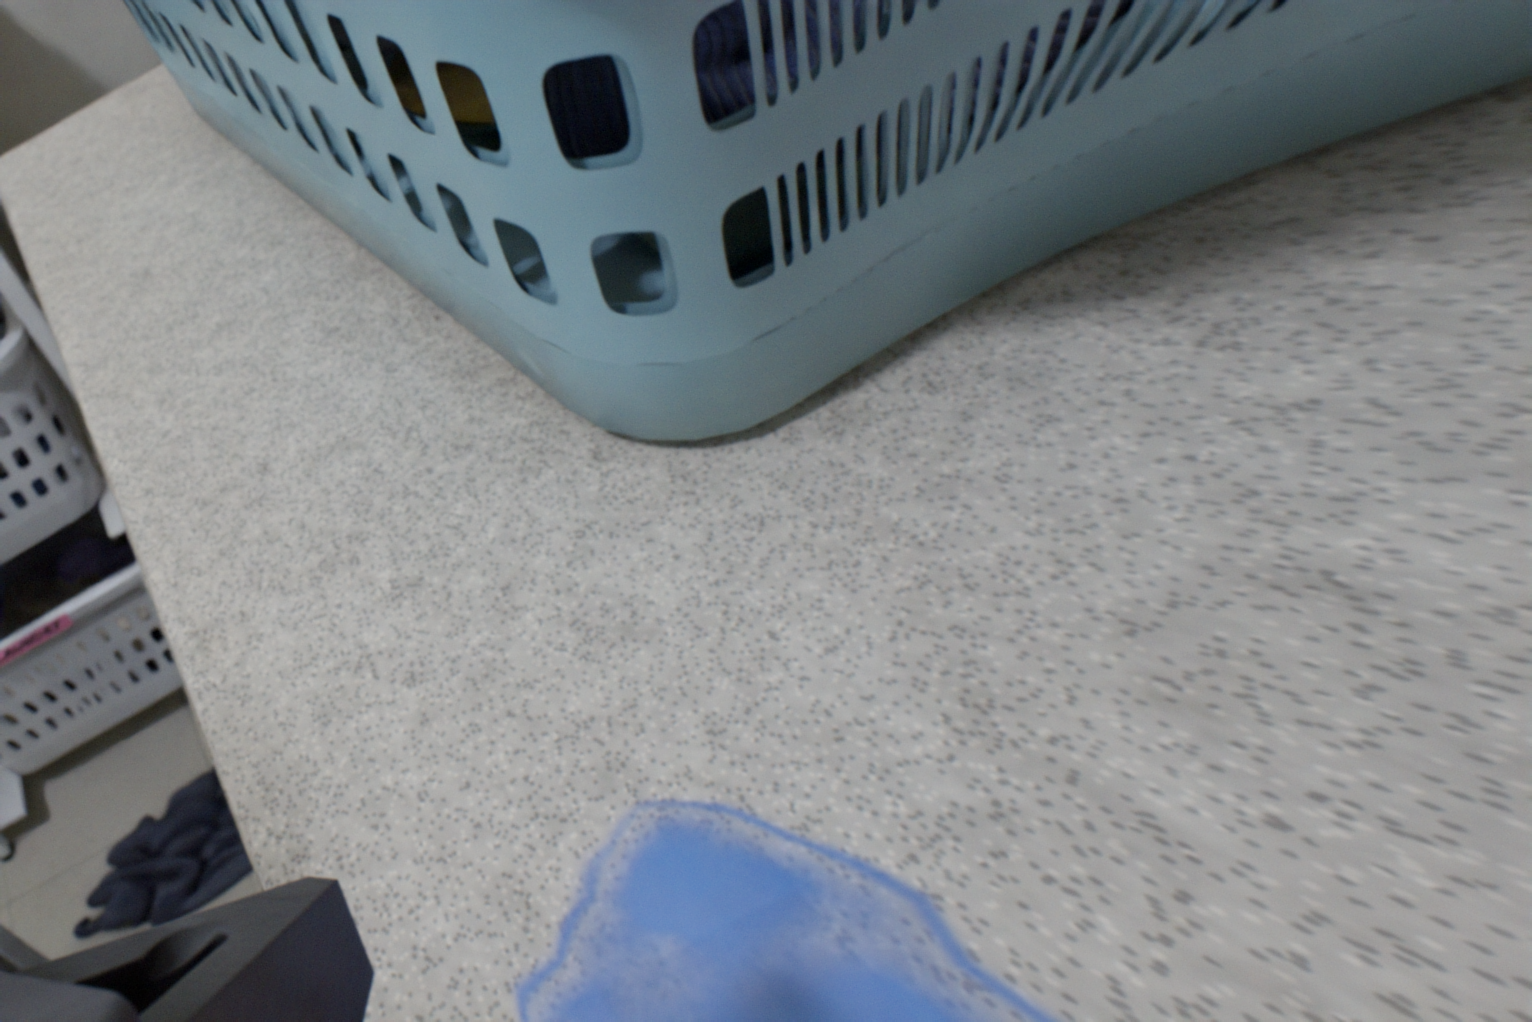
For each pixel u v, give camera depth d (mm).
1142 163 261
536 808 236
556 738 245
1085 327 266
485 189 242
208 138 563
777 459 273
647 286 334
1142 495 235
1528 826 196
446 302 349
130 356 440
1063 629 221
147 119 618
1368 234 266
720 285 234
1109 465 241
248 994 103
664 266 235
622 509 283
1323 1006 186
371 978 127
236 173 519
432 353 360
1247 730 205
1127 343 260
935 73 216
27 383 1008
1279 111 262
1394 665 209
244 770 275
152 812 1291
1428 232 263
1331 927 190
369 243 394
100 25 1235
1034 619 223
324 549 317
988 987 189
